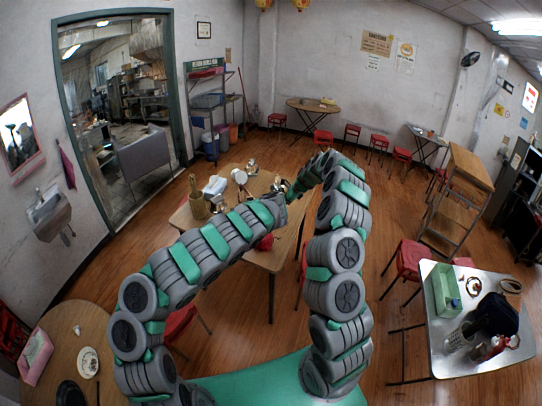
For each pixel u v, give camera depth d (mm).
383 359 1104
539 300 961
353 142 3869
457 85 2350
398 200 2605
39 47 461
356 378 386
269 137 3959
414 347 1131
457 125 2703
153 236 1868
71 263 1210
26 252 691
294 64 3405
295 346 1222
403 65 2721
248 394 402
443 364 483
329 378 321
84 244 1380
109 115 5059
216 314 1361
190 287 341
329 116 3756
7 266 463
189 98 2574
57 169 996
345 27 2729
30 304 650
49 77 675
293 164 3157
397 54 2659
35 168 762
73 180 1154
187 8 1849
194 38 2219
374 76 3040
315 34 2968
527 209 1448
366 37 2702
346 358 328
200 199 1010
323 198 452
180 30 1925
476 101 2377
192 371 1004
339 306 317
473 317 603
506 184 1790
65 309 500
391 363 1070
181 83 2322
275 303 1478
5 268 438
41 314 756
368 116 3482
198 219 1071
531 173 1424
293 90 3701
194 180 959
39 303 760
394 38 2524
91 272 1379
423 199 2671
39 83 600
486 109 2330
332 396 357
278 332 1299
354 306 327
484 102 2291
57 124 901
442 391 789
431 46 2307
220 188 1216
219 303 1434
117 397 345
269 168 3021
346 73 3195
